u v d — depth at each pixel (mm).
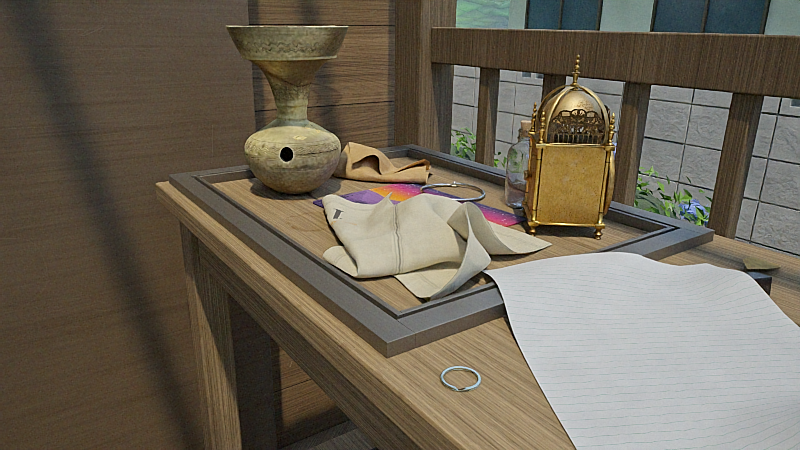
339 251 531
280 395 1280
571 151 576
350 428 1388
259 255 545
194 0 827
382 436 436
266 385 1075
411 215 526
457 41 972
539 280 469
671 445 306
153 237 884
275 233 575
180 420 994
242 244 573
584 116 565
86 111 788
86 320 861
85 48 767
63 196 799
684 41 664
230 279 680
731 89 632
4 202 762
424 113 1064
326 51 667
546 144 574
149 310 911
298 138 691
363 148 831
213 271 733
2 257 777
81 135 792
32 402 849
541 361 380
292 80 683
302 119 714
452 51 986
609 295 467
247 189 760
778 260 554
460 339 407
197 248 772
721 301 459
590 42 765
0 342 804
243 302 655
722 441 308
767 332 421
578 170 581
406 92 1076
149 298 906
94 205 825
